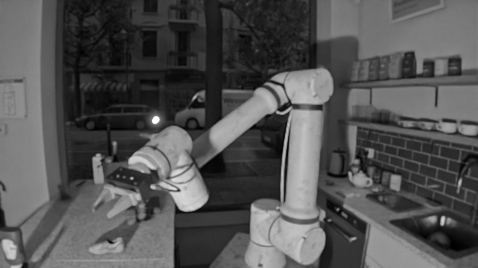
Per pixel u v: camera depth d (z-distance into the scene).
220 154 5.824
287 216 0.989
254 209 1.166
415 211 1.437
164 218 1.387
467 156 1.334
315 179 0.975
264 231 1.111
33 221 1.232
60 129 2.204
